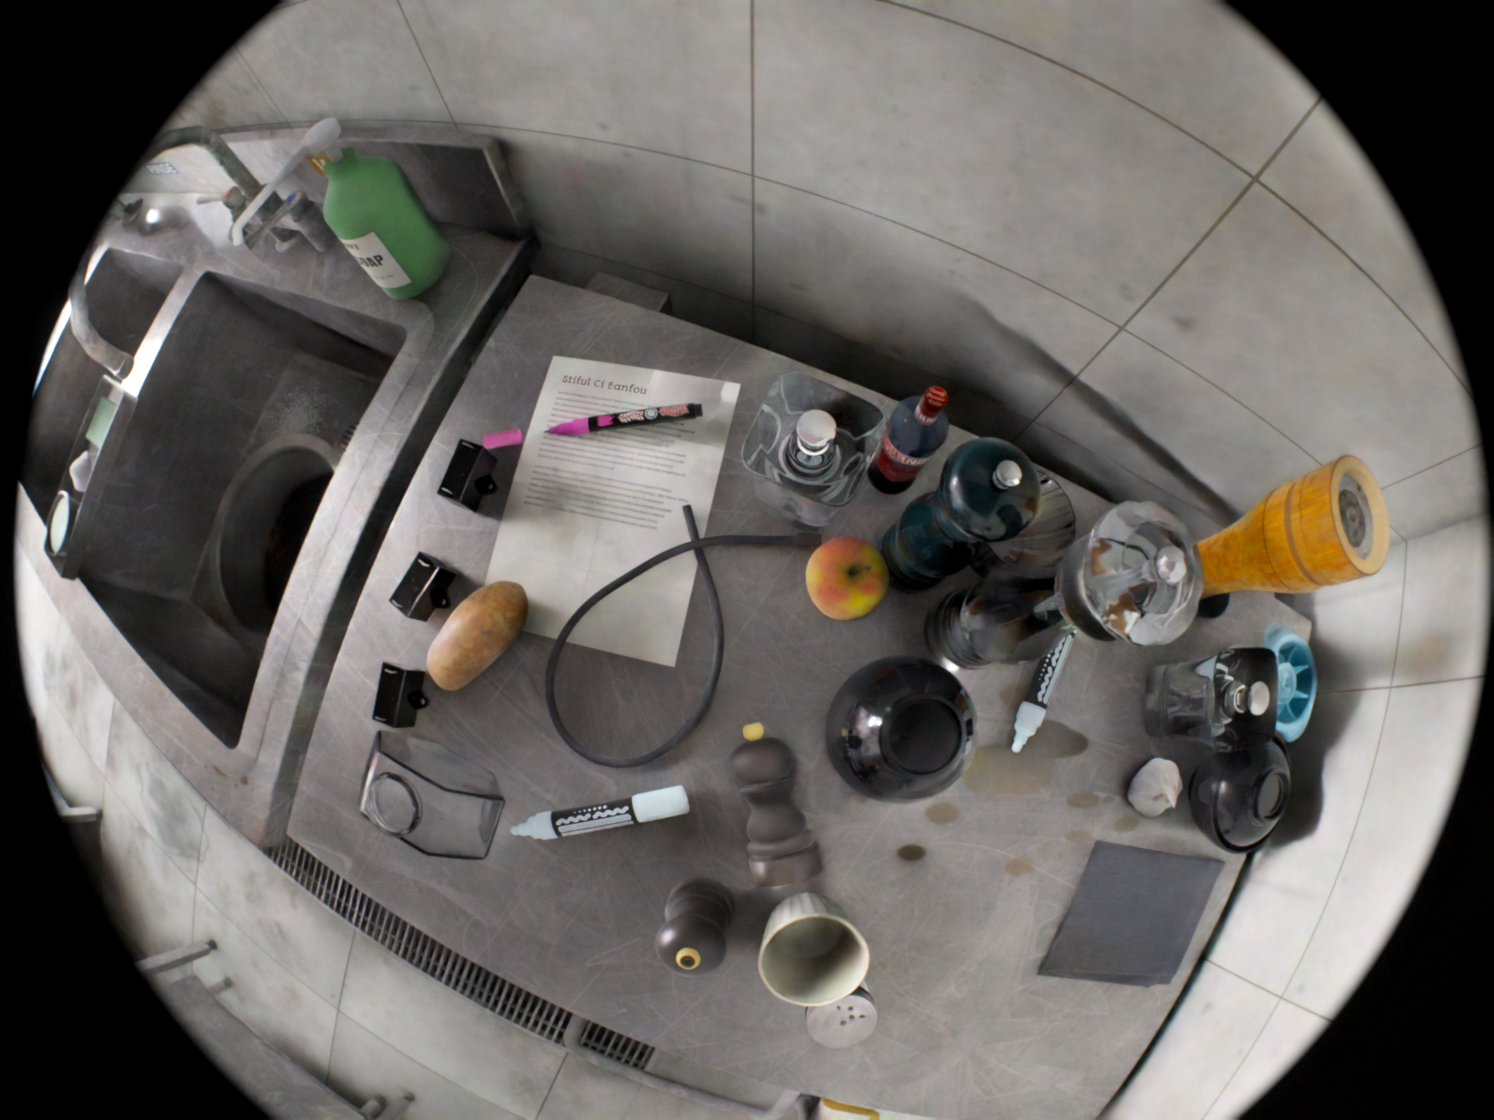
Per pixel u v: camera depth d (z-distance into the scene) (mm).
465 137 470
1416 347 237
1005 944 478
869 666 474
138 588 707
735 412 558
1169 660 520
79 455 563
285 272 618
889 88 319
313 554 554
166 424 683
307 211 553
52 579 551
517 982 471
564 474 548
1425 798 279
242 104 453
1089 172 311
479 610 475
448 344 592
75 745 1301
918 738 415
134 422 612
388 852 490
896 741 415
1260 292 311
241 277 621
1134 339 436
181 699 533
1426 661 336
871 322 595
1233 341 369
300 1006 1196
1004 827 498
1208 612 470
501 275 608
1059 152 308
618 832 498
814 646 524
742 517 542
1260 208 251
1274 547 275
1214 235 296
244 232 628
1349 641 468
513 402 561
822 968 436
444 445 554
